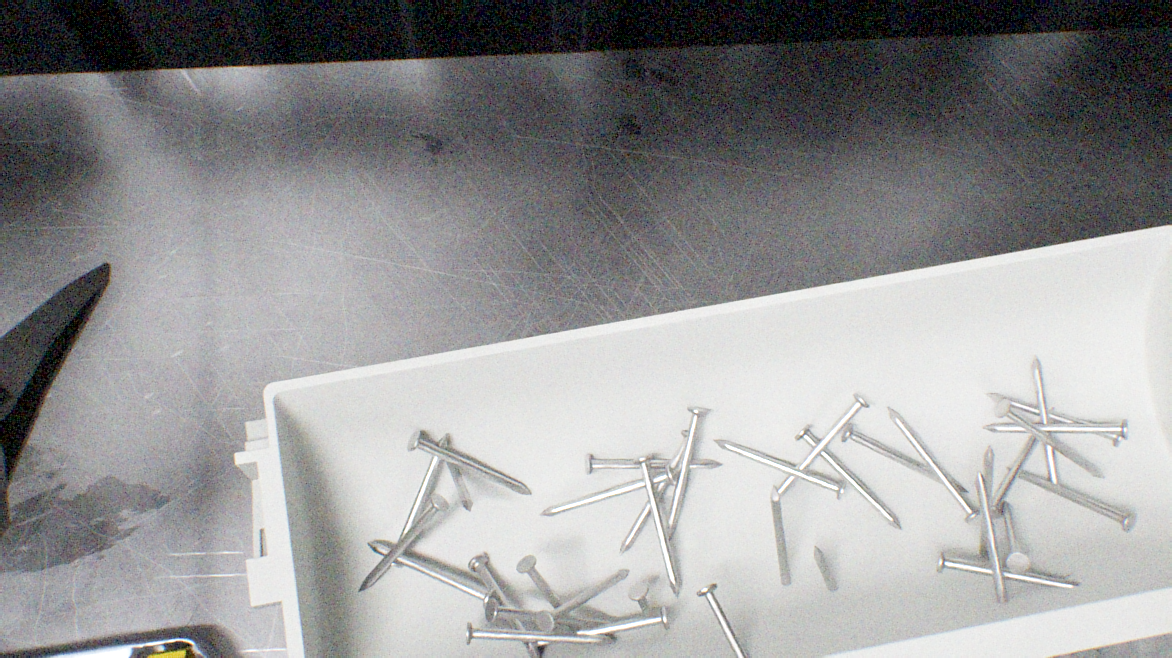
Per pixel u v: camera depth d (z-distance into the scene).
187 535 0.507
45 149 0.551
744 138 0.561
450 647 0.481
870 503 0.506
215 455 0.516
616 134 0.560
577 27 0.602
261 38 0.617
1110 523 0.500
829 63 0.572
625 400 0.503
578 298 0.539
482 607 0.493
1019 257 0.488
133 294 0.534
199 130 0.555
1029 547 0.493
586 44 0.608
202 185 0.548
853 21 0.642
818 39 0.657
